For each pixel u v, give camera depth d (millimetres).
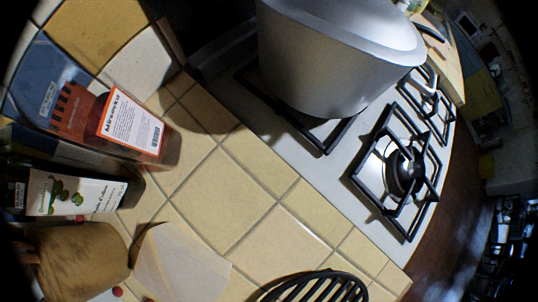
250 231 190
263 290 171
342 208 239
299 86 171
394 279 171
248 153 211
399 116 282
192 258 139
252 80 283
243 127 219
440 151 270
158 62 189
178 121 218
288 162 253
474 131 1208
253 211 196
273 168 208
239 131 217
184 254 139
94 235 122
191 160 207
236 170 206
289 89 188
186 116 220
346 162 256
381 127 255
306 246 187
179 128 216
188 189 198
